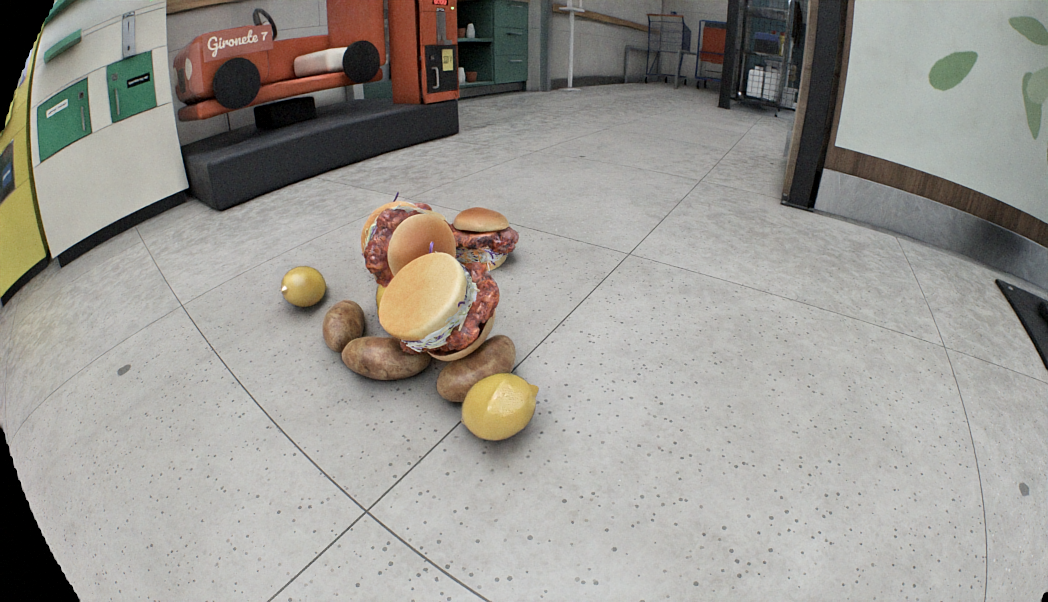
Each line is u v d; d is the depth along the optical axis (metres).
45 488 0.172
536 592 0.269
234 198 1.007
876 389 0.451
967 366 0.469
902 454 0.356
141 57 0.756
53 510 0.158
